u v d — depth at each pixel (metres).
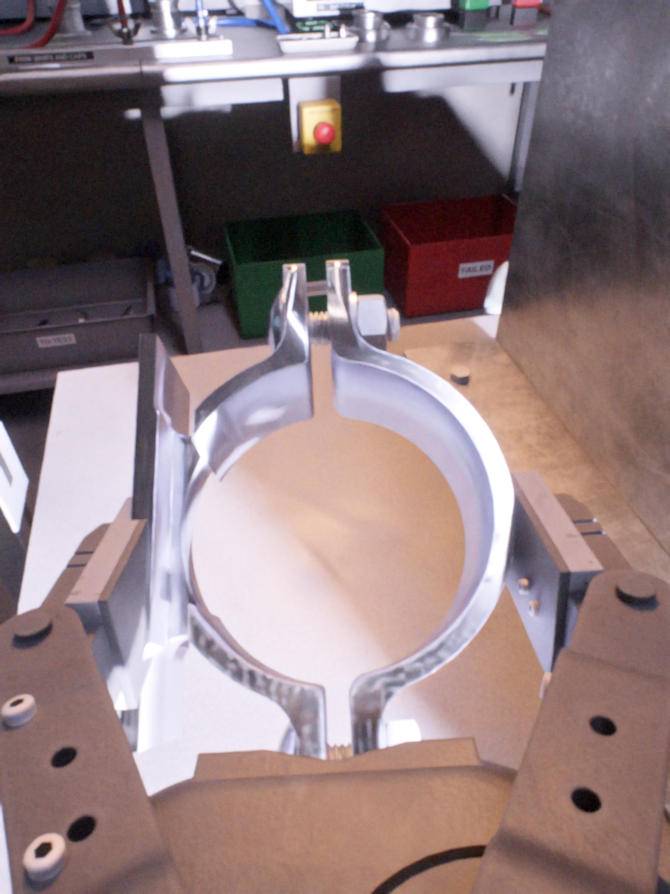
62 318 1.885
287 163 2.053
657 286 0.275
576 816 0.055
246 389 0.129
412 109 2.032
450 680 0.256
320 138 1.236
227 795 0.066
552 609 0.101
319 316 0.146
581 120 0.309
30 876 0.053
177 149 1.955
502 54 1.295
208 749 0.237
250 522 0.322
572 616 0.097
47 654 0.086
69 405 0.398
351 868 0.058
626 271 0.294
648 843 0.053
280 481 0.344
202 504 0.332
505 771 0.067
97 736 0.066
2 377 1.666
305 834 0.062
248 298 1.703
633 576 0.090
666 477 0.289
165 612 0.123
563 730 0.063
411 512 0.325
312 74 1.246
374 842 0.060
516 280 0.398
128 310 1.839
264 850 0.060
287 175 2.076
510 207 1.949
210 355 0.438
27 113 1.242
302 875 0.058
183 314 1.578
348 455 0.359
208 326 1.846
